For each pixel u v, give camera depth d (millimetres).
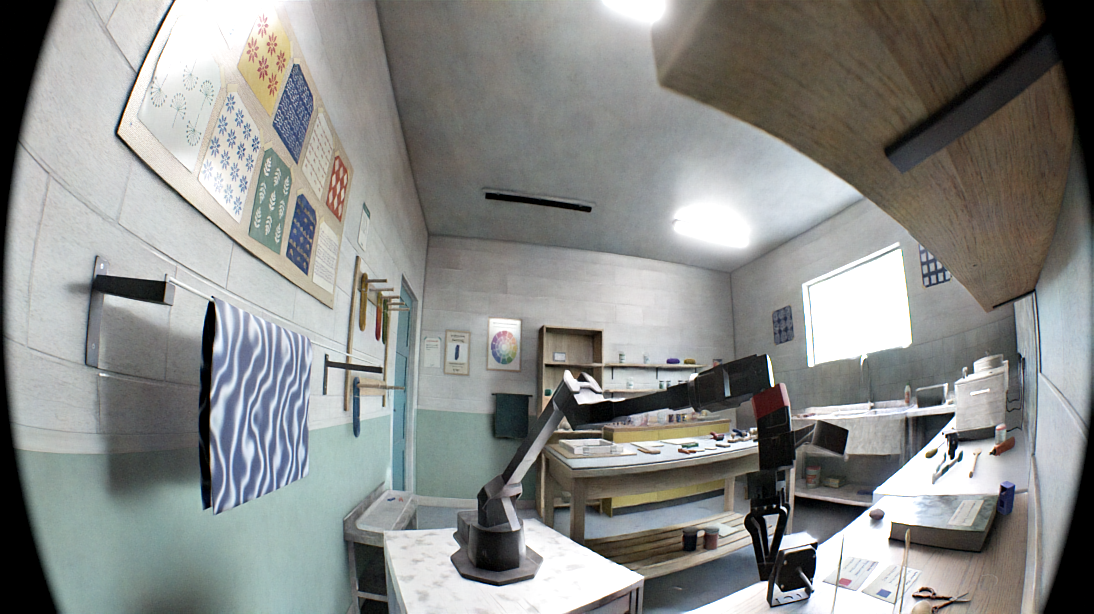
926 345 1950
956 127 56
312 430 1274
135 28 169
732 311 5385
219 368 387
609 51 1923
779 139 109
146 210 336
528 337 4564
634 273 5059
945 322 1716
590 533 3389
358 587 1530
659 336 4989
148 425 343
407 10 1592
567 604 543
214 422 363
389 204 2465
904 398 2183
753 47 76
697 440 2725
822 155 110
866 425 2267
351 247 1741
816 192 2964
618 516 3900
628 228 4245
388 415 2699
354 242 1783
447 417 4172
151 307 375
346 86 1376
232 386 424
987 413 488
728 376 421
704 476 2034
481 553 654
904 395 2187
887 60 58
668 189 3361
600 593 579
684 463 1977
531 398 4445
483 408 4292
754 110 99
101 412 195
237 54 549
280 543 887
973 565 145
